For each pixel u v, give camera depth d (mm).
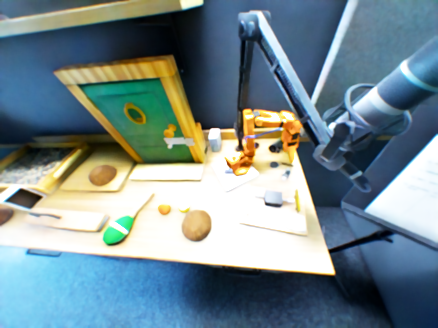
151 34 474
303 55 487
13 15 464
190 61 526
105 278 1177
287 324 921
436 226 382
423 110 320
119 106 452
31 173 707
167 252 454
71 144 796
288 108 640
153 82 388
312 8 403
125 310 1040
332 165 294
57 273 1234
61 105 720
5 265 1318
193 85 593
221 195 564
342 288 975
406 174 374
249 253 430
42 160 759
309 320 922
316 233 447
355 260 1093
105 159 744
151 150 608
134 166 710
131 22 455
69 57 547
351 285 1007
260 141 742
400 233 398
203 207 539
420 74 148
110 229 453
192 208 541
